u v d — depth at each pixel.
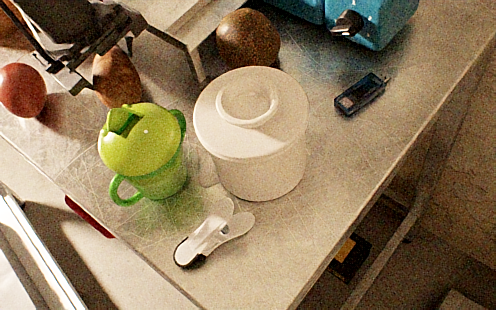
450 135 0.881
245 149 0.429
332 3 0.564
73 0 0.467
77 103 0.617
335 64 0.593
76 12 0.472
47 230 1.516
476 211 1.130
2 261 1.197
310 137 0.542
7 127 0.611
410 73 0.571
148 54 0.646
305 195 0.505
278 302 0.450
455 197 1.145
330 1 0.563
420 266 1.302
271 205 0.504
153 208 0.521
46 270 1.279
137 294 1.367
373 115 0.546
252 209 0.504
